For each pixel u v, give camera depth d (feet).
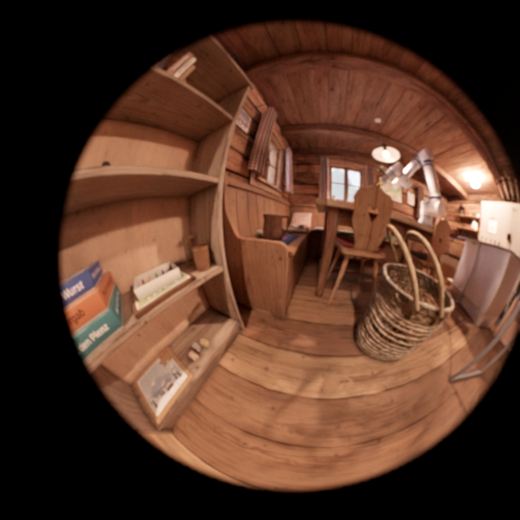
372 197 1.650
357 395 0.551
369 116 1.399
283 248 1.668
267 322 2.062
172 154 0.481
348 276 4.139
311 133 3.244
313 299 2.881
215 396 0.414
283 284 1.871
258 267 1.879
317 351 1.455
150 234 0.605
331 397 0.625
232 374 0.864
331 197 6.183
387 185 4.686
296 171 5.888
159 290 0.501
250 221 2.821
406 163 3.118
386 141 2.210
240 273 2.031
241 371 0.961
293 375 1.029
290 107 1.801
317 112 2.002
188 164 0.828
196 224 1.203
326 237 2.566
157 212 0.646
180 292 0.659
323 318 2.229
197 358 0.715
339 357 1.286
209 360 0.793
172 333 0.784
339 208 2.325
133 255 0.372
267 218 2.012
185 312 1.167
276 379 0.943
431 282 0.963
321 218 6.372
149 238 0.598
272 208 4.169
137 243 0.422
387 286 1.066
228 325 1.495
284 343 1.615
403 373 0.539
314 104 1.560
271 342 1.609
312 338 1.734
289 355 1.383
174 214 0.933
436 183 1.051
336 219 2.375
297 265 3.063
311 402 0.587
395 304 0.869
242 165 2.120
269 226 2.028
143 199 0.378
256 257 1.825
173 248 1.016
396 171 1.734
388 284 1.067
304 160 5.516
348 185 5.655
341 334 1.767
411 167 1.597
